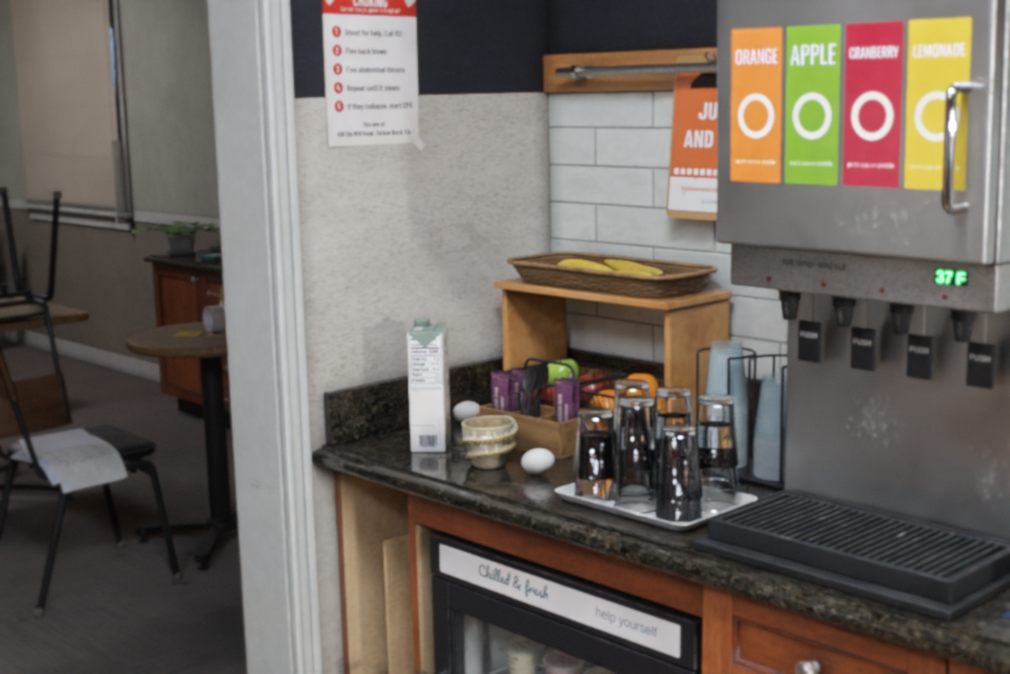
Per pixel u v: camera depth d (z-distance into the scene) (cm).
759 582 181.9
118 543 477.2
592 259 277.9
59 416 500.9
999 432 180.0
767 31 176.9
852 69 168.6
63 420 502.0
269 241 242.0
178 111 701.1
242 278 249.5
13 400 407.0
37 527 502.8
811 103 173.7
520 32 277.7
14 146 851.0
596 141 277.1
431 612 247.2
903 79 163.8
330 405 252.8
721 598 189.9
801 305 200.1
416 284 266.7
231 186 247.8
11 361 824.9
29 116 820.6
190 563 460.9
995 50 155.5
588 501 212.2
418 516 240.9
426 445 247.9
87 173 776.2
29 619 413.5
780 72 176.4
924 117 162.5
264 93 237.0
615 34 270.3
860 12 166.7
